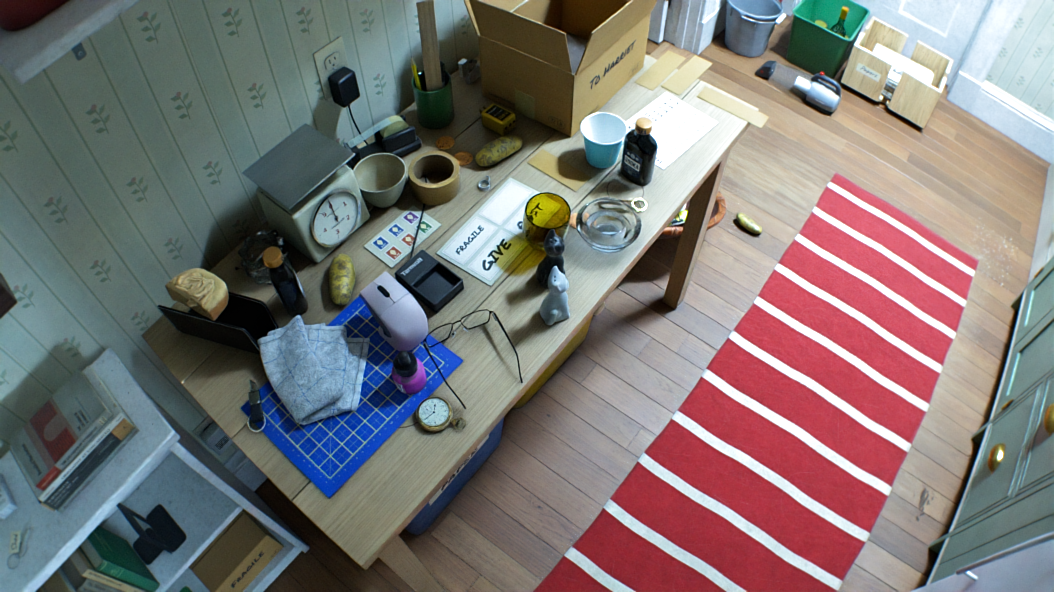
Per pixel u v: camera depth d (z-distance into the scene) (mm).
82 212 880
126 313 1059
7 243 779
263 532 1428
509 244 1184
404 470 956
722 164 1507
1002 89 2406
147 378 1178
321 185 1106
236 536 1418
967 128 2523
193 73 936
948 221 2209
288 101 1145
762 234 2167
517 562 1590
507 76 1323
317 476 945
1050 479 1100
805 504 1645
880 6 2664
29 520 836
